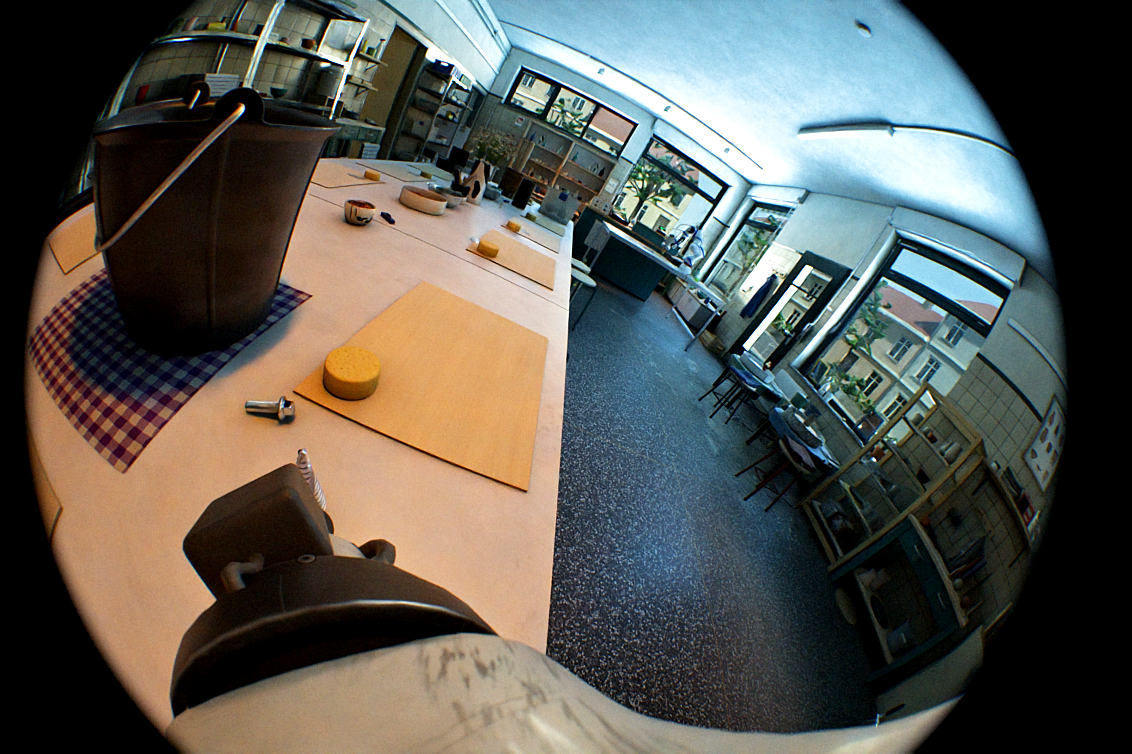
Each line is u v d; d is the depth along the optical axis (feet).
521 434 1.428
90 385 0.494
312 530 0.201
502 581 0.903
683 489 6.143
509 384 1.668
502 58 16.276
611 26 9.275
